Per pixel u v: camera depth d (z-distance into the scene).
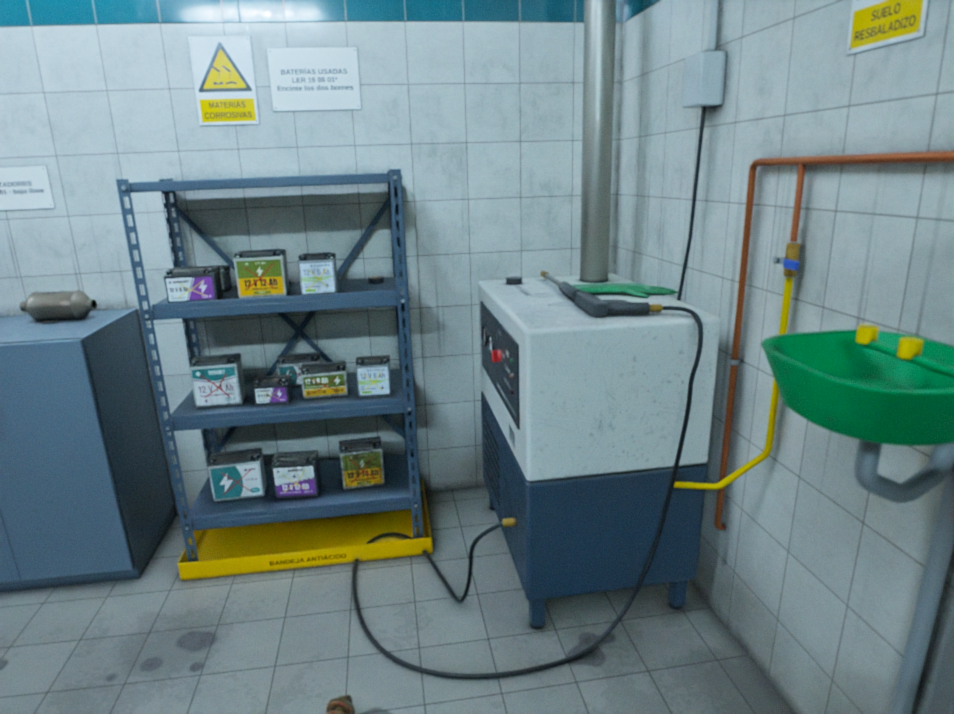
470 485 2.603
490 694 1.559
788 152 1.350
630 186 2.221
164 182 1.706
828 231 1.246
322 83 2.075
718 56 1.548
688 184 1.803
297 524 2.355
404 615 1.854
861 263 1.165
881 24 1.065
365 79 2.095
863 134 1.133
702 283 1.767
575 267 2.399
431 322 2.375
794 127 1.323
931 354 0.937
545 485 1.622
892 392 0.739
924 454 1.051
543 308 1.717
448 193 2.246
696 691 1.544
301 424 2.412
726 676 1.587
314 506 2.058
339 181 1.777
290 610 1.888
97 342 1.869
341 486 2.223
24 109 1.961
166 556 2.177
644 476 1.661
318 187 2.172
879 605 1.174
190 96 2.027
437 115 2.163
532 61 2.159
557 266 2.387
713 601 1.827
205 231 2.156
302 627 1.814
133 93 1.998
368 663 1.671
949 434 0.778
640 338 1.543
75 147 2.016
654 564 1.752
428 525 2.249
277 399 2.025
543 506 1.640
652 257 2.084
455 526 2.321
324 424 2.427
